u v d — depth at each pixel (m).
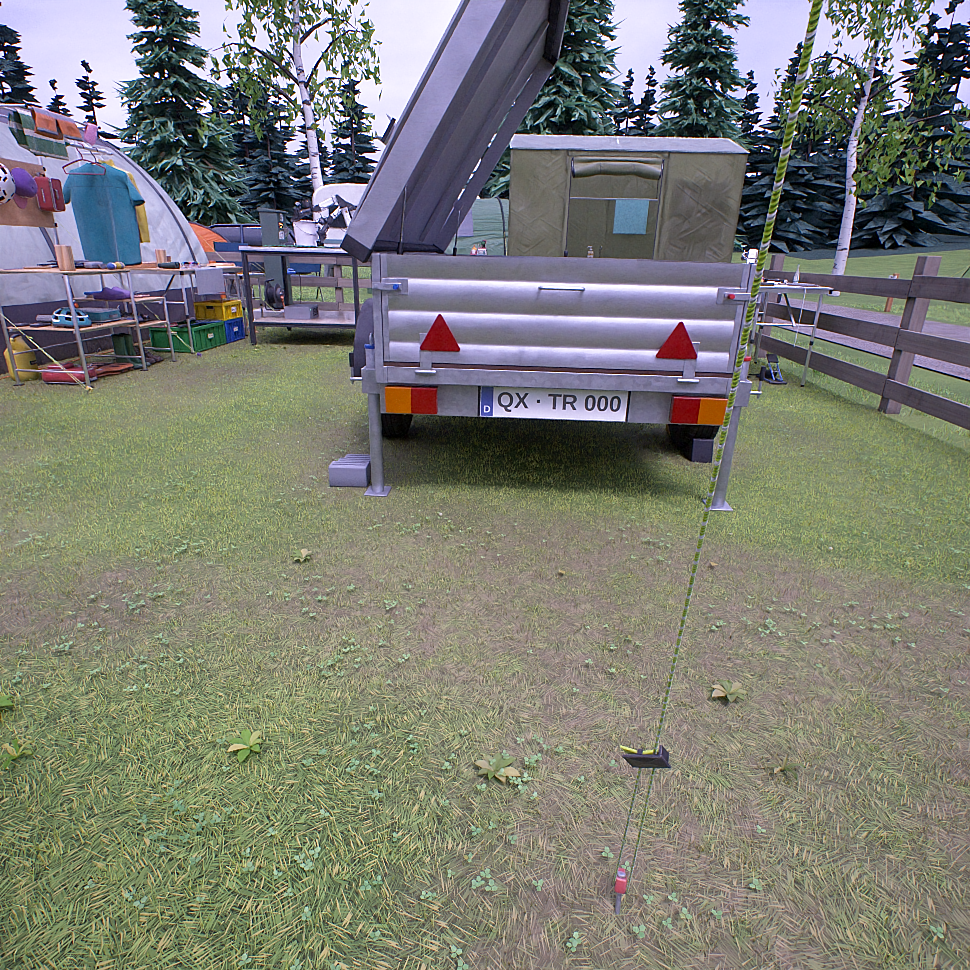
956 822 1.045
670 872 0.947
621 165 6.080
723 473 2.286
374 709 1.240
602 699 1.313
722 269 1.954
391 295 2.034
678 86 23.929
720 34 22.722
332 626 1.542
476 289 2.013
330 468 2.417
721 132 23.760
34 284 4.664
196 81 20.851
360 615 1.591
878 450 3.114
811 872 0.953
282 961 0.815
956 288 3.264
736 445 3.124
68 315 4.054
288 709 1.261
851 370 4.250
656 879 0.936
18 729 1.190
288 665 1.393
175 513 2.166
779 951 0.843
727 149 6.212
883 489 2.552
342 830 1.001
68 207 5.229
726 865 0.961
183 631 1.499
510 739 1.198
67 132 3.733
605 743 1.195
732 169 6.084
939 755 1.187
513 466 2.737
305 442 2.997
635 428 3.396
